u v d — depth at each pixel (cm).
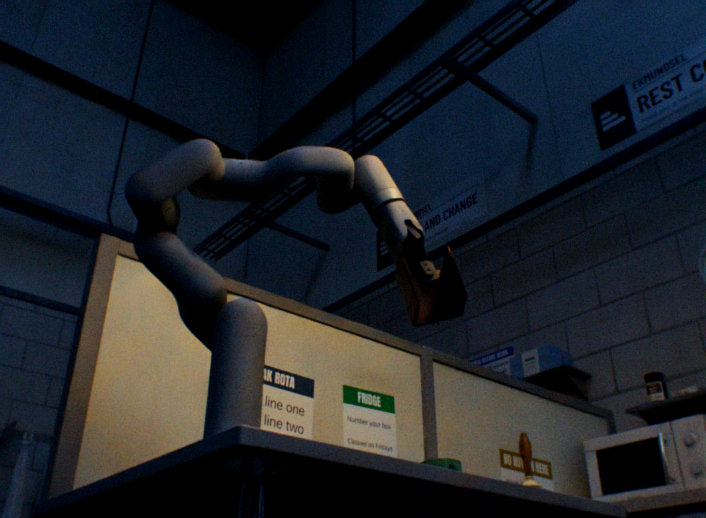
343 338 214.5
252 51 734.0
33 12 573.1
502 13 333.0
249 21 749.5
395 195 133.9
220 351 120.8
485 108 432.9
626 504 219.4
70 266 510.6
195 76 666.1
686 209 304.3
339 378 207.3
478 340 375.7
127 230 553.5
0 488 425.6
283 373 194.4
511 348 355.4
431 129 469.8
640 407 270.5
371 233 485.5
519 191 387.2
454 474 102.6
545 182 374.2
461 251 408.5
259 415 118.4
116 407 159.7
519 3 325.8
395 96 383.4
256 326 122.9
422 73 369.9
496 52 358.7
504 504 114.3
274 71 711.2
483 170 416.0
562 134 375.7
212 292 126.2
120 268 173.8
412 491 105.0
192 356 177.7
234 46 718.6
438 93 386.4
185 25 683.5
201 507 118.2
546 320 344.6
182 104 641.9
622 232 326.5
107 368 161.8
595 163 351.8
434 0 489.0
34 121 536.0
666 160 320.2
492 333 369.5
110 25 621.5
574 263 342.3
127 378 164.1
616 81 358.0
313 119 609.3
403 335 424.8
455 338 389.7
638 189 327.1
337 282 498.8
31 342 471.6
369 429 207.3
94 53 598.1
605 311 320.0
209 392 119.0
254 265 607.5
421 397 227.3
